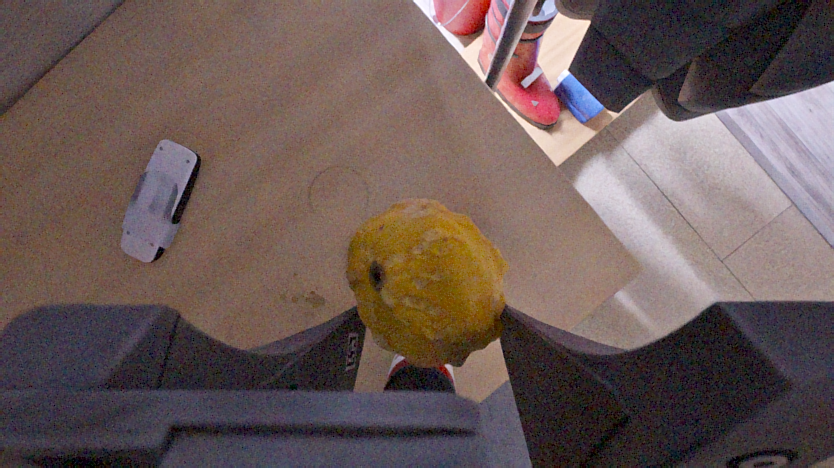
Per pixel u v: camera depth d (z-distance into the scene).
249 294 0.368
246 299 0.368
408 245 0.107
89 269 0.376
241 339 0.369
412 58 0.357
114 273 0.375
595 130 0.964
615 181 1.078
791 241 1.054
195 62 0.369
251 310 0.368
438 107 0.356
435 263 0.104
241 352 0.060
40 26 0.345
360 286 0.120
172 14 0.369
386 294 0.107
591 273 0.350
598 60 0.350
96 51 0.374
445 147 0.356
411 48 0.357
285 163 0.365
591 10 0.384
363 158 0.361
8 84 0.367
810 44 0.211
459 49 1.097
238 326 0.369
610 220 1.080
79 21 0.364
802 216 1.052
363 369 0.363
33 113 0.378
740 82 0.262
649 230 1.074
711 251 1.066
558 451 0.088
